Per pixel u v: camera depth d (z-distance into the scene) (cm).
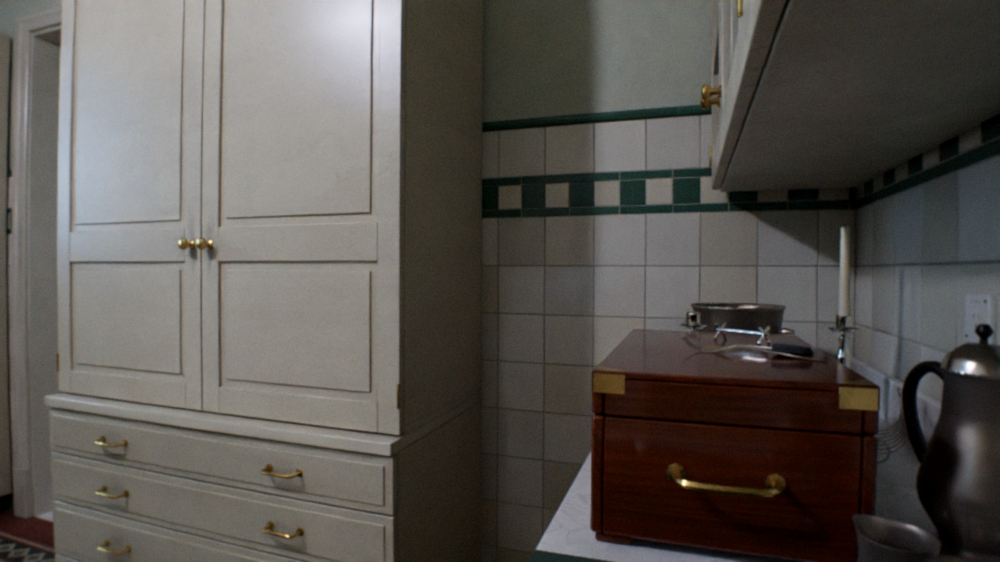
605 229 163.7
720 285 153.5
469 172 164.7
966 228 83.7
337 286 131.7
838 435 53.3
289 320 136.4
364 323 129.4
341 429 132.8
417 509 134.5
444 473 149.4
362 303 129.5
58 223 164.3
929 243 97.4
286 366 136.8
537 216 170.6
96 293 159.3
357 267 130.6
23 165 249.6
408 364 129.9
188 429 143.5
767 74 59.8
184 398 147.8
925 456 58.1
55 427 160.9
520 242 172.2
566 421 168.0
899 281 111.9
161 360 150.8
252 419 140.5
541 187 169.9
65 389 164.0
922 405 92.0
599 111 164.6
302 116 134.6
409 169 129.5
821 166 111.4
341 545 127.9
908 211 107.2
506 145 173.4
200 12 145.0
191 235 146.3
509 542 174.3
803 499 54.2
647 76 160.0
